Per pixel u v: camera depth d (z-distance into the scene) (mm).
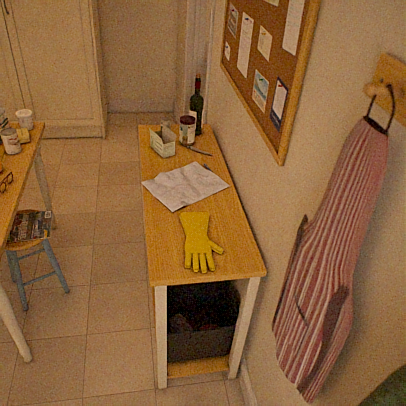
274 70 1136
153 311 1946
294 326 951
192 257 1299
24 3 2663
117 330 1951
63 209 2668
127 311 2047
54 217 2445
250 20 1328
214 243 1344
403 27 599
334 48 813
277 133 1144
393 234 658
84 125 3338
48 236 1802
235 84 1564
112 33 3444
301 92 990
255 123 1322
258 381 1530
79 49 2935
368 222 662
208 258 1285
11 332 1594
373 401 556
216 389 1747
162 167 1732
